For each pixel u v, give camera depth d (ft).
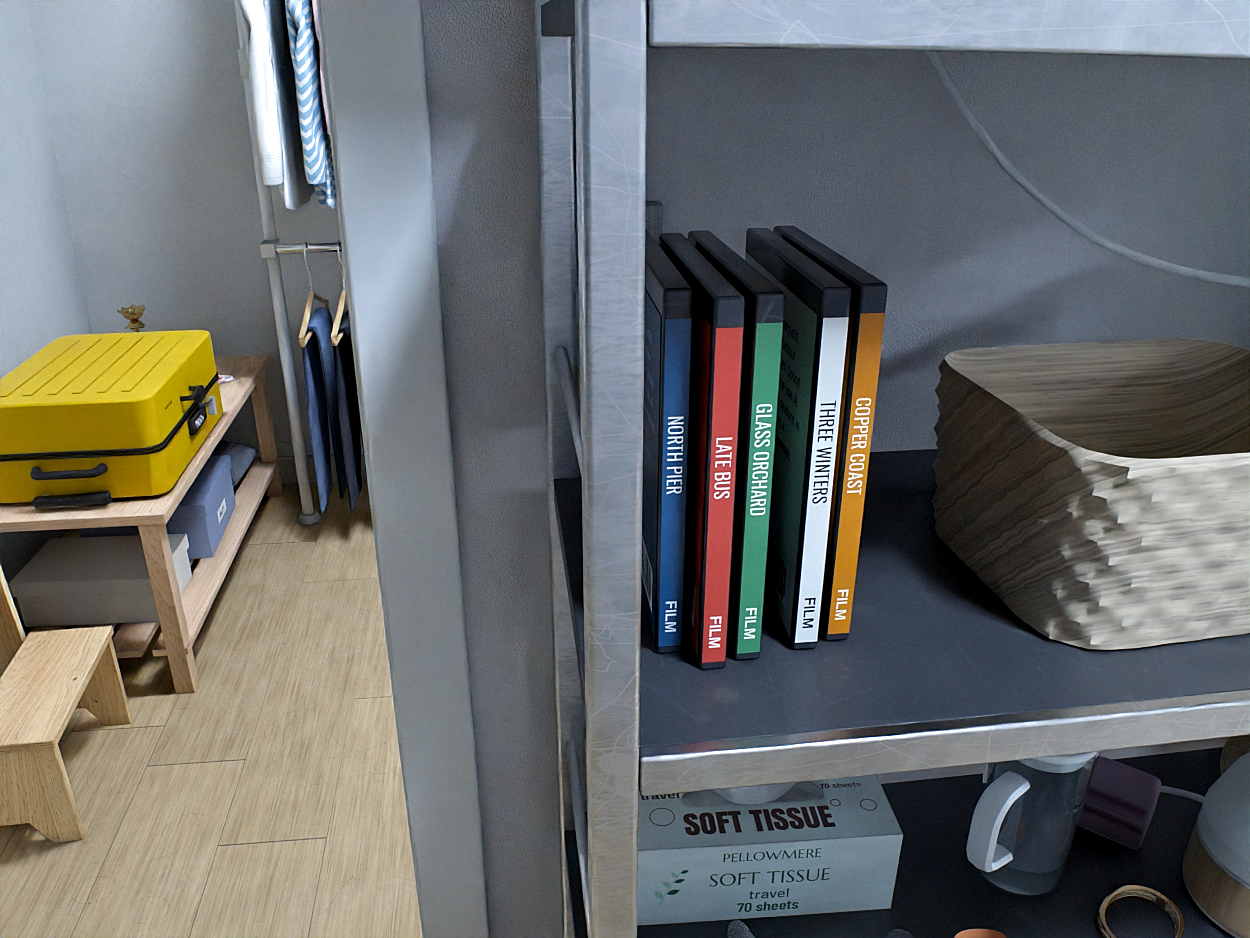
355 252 1.915
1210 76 2.028
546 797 2.579
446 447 2.104
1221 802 2.181
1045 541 1.495
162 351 7.106
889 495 2.018
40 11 8.160
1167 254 2.181
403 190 1.880
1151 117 2.049
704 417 1.325
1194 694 1.404
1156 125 2.057
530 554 2.280
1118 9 0.968
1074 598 1.484
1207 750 2.756
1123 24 0.975
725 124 1.946
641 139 0.960
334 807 5.904
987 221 2.096
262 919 5.132
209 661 7.275
